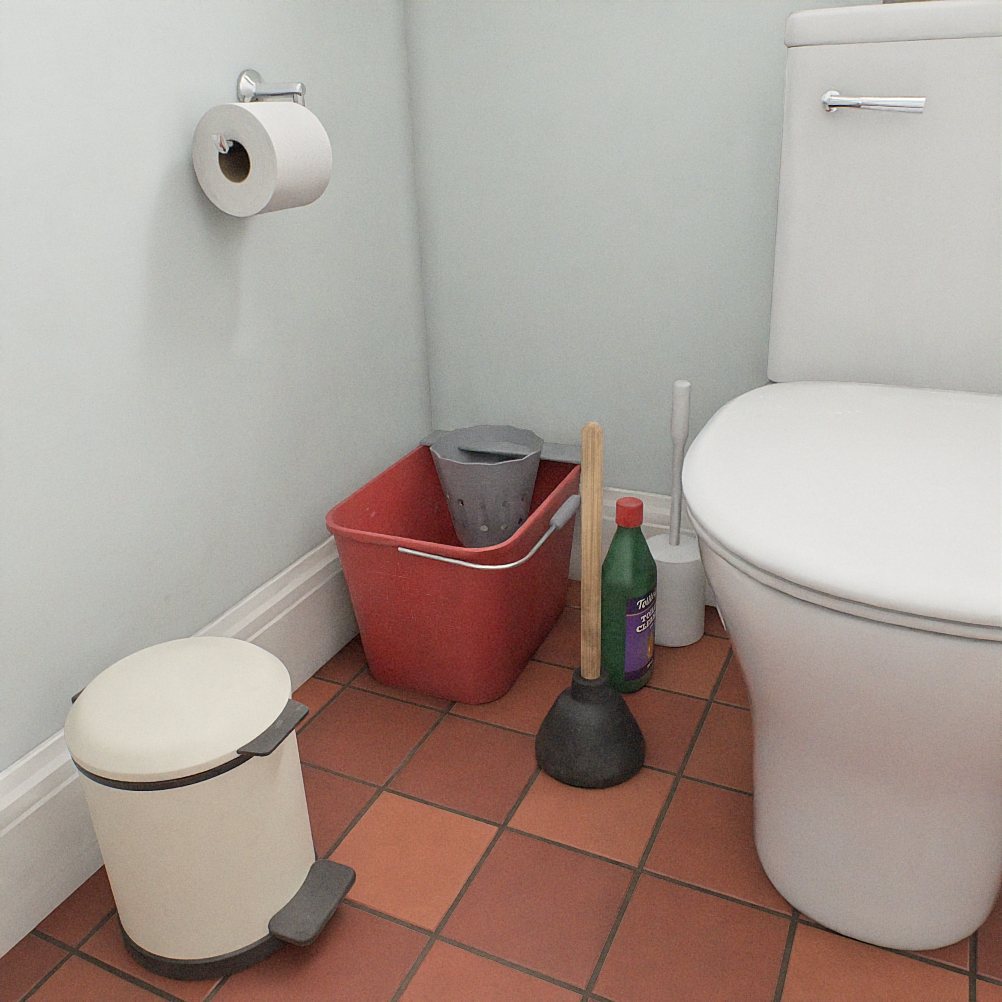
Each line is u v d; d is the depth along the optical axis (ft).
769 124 3.783
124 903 2.753
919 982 2.701
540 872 3.138
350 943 2.899
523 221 4.406
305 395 4.009
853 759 2.429
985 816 2.468
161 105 3.058
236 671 2.738
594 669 3.498
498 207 4.433
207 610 3.633
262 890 2.771
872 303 3.336
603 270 4.329
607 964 2.797
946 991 2.671
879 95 3.065
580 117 4.101
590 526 3.249
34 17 2.599
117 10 2.847
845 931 2.842
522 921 2.955
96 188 2.874
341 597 4.397
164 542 3.366
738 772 3.559
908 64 2.995
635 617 3.881
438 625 3.851
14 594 2.818
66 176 2.770
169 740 2.496
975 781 2.325
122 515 3.165
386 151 4.300
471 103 4.291
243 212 3.163
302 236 3.831
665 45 3.836
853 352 3.433
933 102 3.008
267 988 2.761
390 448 4.726
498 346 4.726
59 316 2.820
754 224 3.960
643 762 3.634
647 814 3.371
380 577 3.853
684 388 3.971
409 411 4.847
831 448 2.560
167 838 2.565
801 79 3.148
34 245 2.707
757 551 2.091
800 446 2.587
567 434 4.752
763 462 2.494
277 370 3.810
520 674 4.214
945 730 2.160
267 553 3.928
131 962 2.861
